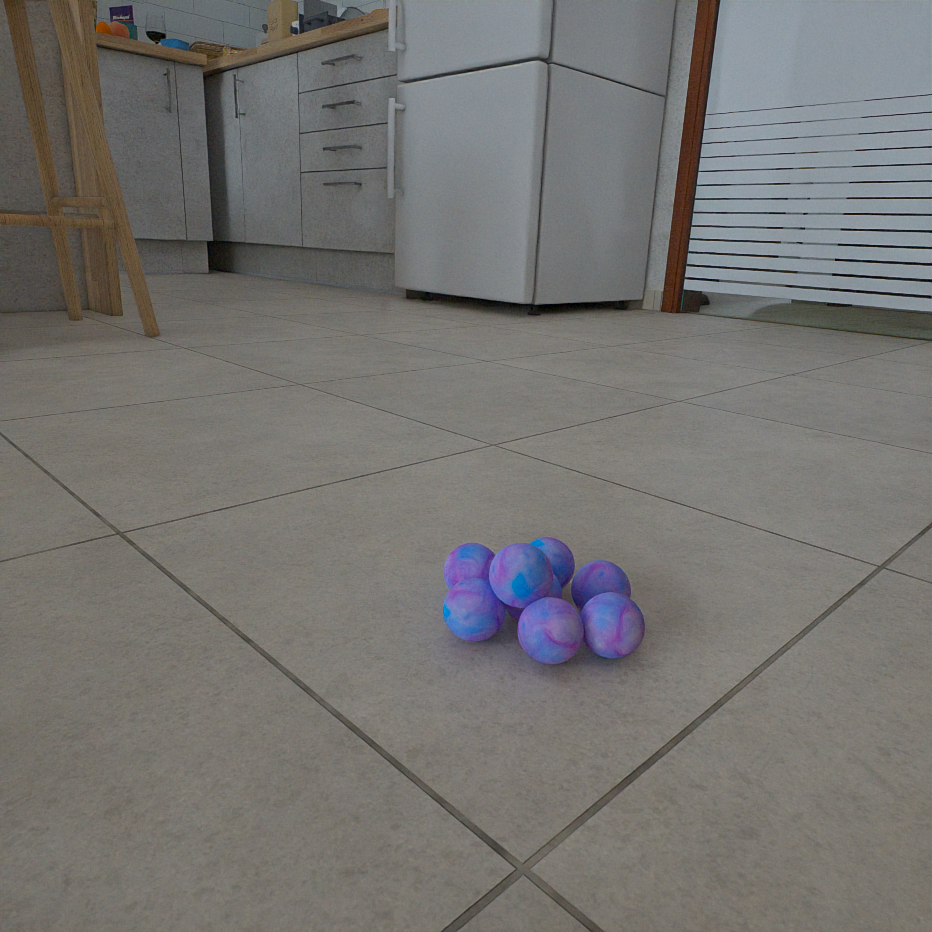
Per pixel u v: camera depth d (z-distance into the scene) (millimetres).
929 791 313
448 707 355
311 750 321
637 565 520
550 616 381
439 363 1303
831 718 359
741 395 1138
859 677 395
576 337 1736
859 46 1951
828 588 498
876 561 545
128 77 2922
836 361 1537
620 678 384
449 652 401
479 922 244
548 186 2056
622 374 1274
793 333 2021
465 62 2089
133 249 1407
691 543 563
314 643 404
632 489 681
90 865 259
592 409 998
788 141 2122
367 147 2574
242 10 3723
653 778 314
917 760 332
